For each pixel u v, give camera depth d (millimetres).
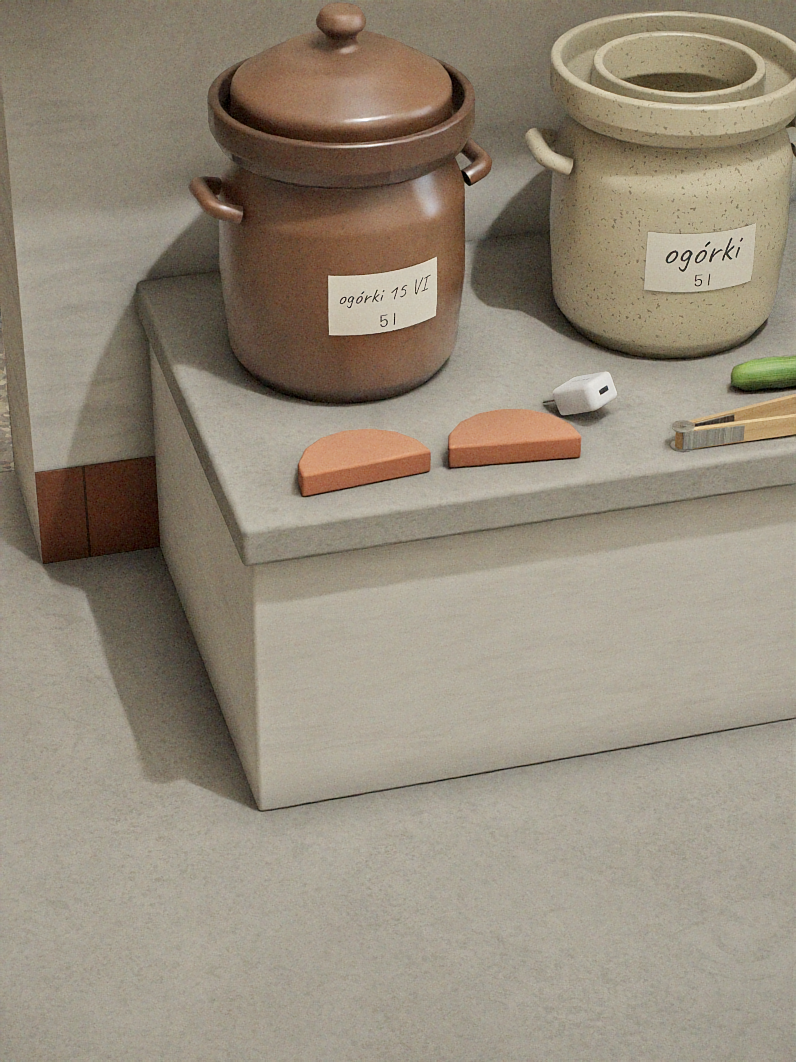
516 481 1989
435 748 2118
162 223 2268
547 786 2136
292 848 2064
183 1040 1873
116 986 1922
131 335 2320
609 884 2028
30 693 2244
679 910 2001
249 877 2032
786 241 2363
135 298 2301
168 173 2243
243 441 2039
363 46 2012
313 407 2087
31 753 2169
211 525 2124
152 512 2427
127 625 2336
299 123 1958
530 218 2374
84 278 2275
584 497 2002
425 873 2038
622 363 2156
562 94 2078
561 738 2152
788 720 2218
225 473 1996
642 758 2170
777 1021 1894
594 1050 1867
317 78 1972
